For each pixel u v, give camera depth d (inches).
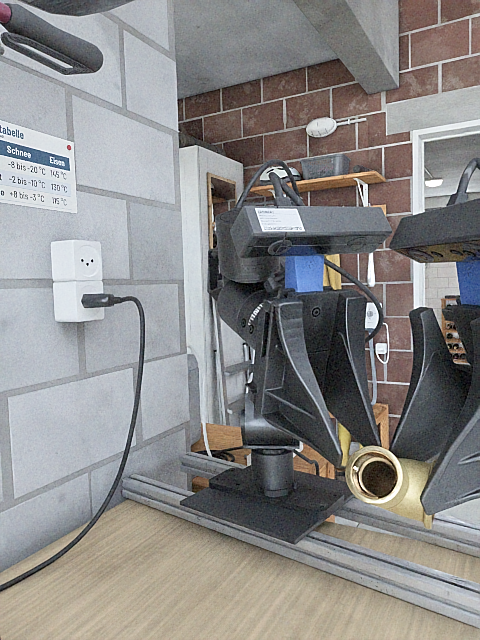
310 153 122.99
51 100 27.88
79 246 27.46
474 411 11.28
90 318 28.20
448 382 14.08
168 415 37.54
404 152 112.34
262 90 127.95
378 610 20.64
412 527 26.38
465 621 19.62
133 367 34.11
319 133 119.37
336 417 15.93
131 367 33.93
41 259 27.34
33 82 26.83
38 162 27.09
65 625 20.32
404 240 13.84
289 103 124.64
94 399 30.87
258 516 26.24
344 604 21.09
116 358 32.59
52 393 28.05
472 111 105.15
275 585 22.57
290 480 28.23
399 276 114.92
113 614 20.92
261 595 21.88
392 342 116.83
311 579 22.94
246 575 23.42
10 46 19.98
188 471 36.28
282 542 25.13
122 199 33.05
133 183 33.94
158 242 36.36
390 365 117.47
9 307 25.64
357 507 28.06
